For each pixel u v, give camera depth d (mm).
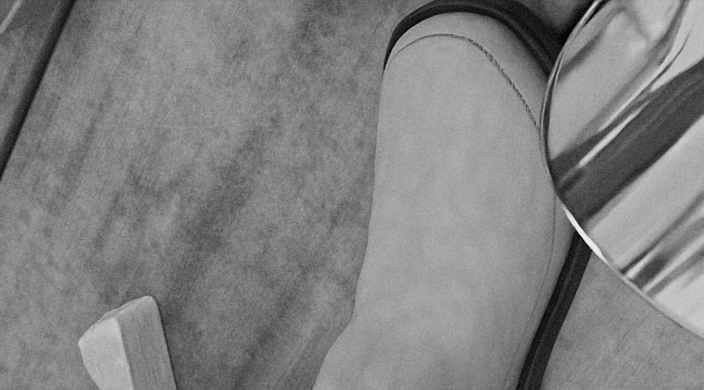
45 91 602
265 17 545
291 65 546
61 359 642
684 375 510
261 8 544
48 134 608
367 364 481
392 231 495
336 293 566
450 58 477
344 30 531
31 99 617
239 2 548
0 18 569
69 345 637
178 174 584
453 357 484
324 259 564
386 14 522
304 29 539
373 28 526
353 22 529
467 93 477
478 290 485
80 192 610
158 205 593
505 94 476
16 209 628
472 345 486
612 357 521
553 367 533
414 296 487
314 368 582
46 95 603
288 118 553
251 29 549
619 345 518
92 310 626
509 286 487
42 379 651
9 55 605
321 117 546
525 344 509
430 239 490
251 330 590
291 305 578
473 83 476
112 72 584
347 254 559
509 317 491
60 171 611
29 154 616
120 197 601
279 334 585
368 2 524
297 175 559
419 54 484
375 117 536
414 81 485
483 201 484
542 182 484
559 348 530
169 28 565
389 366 478
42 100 604
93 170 603
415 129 488
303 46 541
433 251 489
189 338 606
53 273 629
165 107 577
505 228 485
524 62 479
